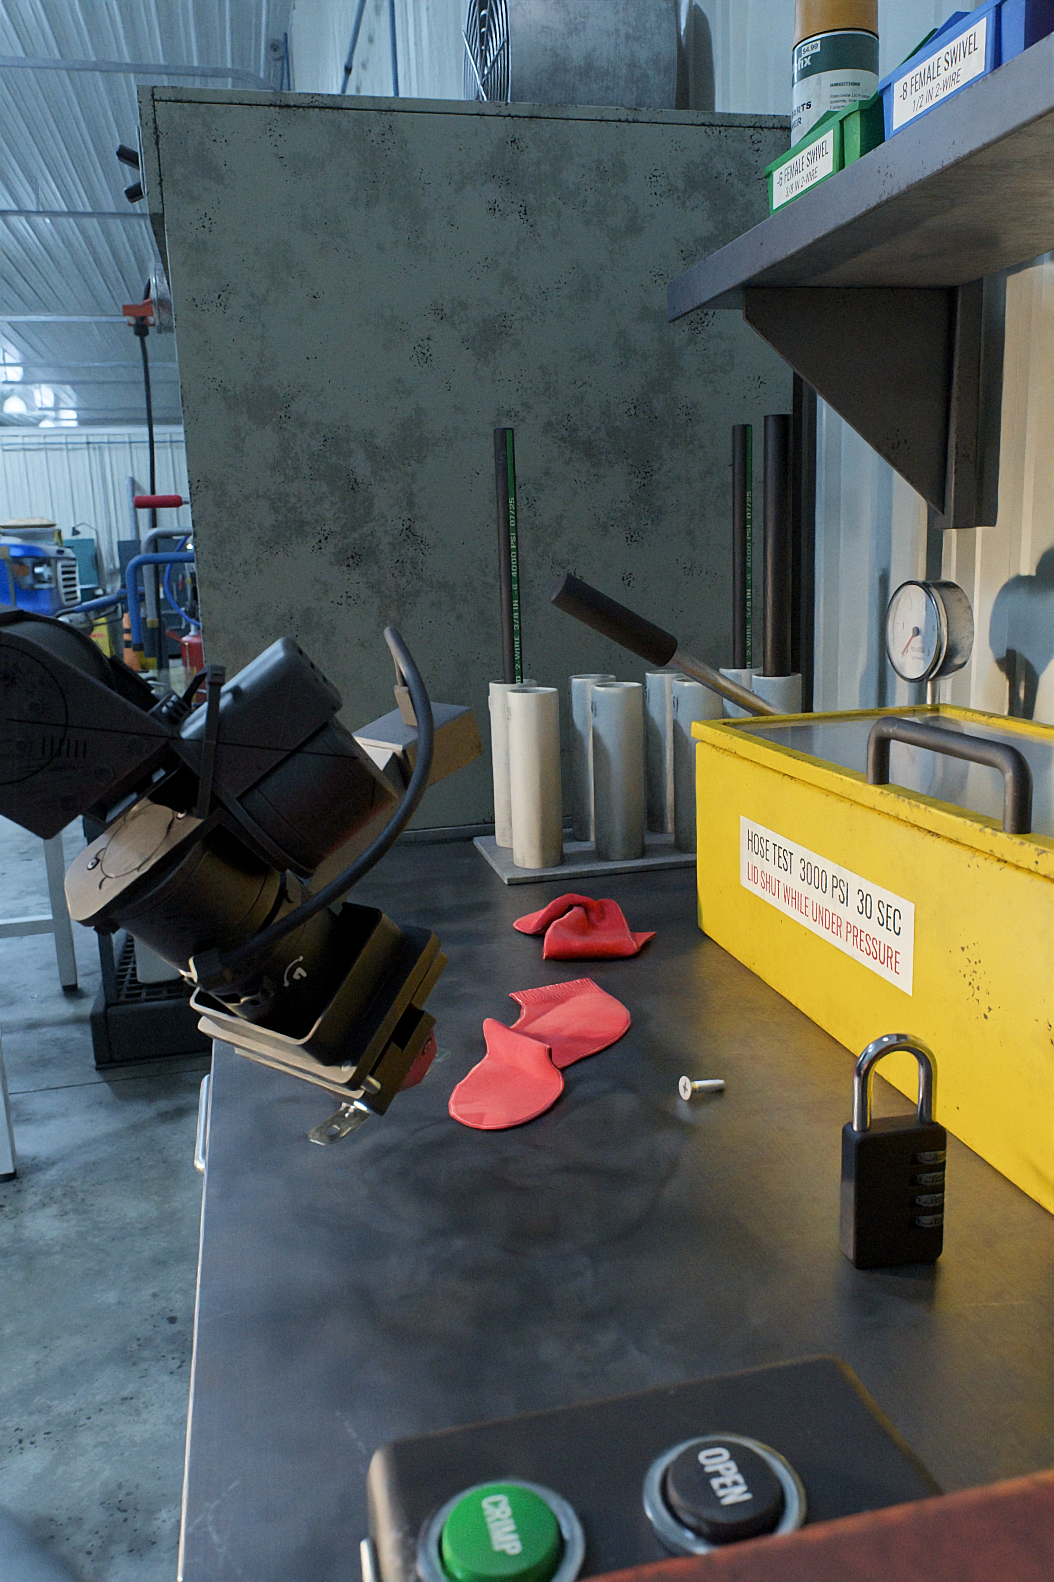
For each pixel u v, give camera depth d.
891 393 1.005
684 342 1.246
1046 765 0.840
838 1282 0.474
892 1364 0.426
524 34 1.451
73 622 10.000
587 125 1.184
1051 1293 0.462
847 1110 0.616
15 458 14.668
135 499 2.896
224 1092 0.664
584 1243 0.507
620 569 1.275
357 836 0.487
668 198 1.215
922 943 0.597
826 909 0.696
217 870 0.426
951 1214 0.518
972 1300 0.460
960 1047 0.571
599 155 1.192
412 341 1.183
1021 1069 0.525
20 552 9.553
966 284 0.990
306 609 1.207
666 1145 0.587
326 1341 0.450
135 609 2.830
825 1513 0.270
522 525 1.242
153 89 1.091
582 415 1.236
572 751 1.166
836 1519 0.268
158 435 14.997
